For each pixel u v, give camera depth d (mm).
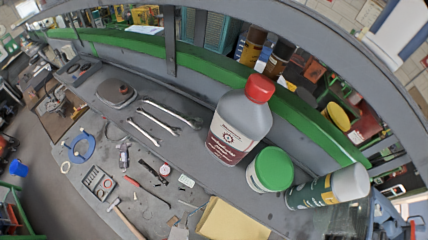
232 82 346
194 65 374
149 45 397
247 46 386
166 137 389
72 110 1027
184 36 1990
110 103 416
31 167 1659
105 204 713
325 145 274
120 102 414
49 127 959
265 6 58
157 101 444
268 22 66
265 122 195
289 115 303
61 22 826
